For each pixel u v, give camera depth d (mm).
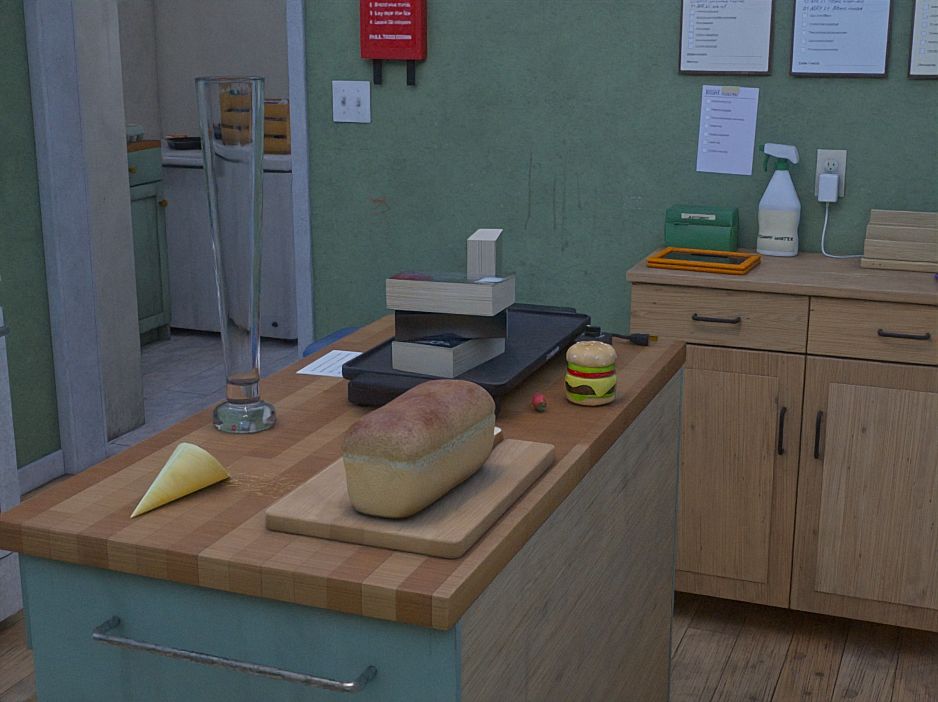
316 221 3835
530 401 2060
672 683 3040
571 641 1866
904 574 3053
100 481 1722
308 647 1495
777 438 3089
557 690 1822
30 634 1664
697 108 3356
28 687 3028
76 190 4246
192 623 1548
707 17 3281
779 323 3022
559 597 1787
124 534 1552
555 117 3498
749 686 3026
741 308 3046
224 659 1483
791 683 3040
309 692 1509
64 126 4162
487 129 3575
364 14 3581
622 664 2179
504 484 1647
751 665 3121
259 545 1520
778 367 3047
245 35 6318
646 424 2179
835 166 3259
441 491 1566
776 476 3112
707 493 3182
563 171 3525
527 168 3560
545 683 1763
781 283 2985
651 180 3444
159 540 1534
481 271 2178
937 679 3056
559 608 1792
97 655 1615
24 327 4149
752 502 3146
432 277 2032
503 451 1766
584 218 3535
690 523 3217
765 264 3183
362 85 3673
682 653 3179
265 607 1503
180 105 6542
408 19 3538
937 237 3094
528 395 2091
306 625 1488
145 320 5864
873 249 3127
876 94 3191
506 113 3545
